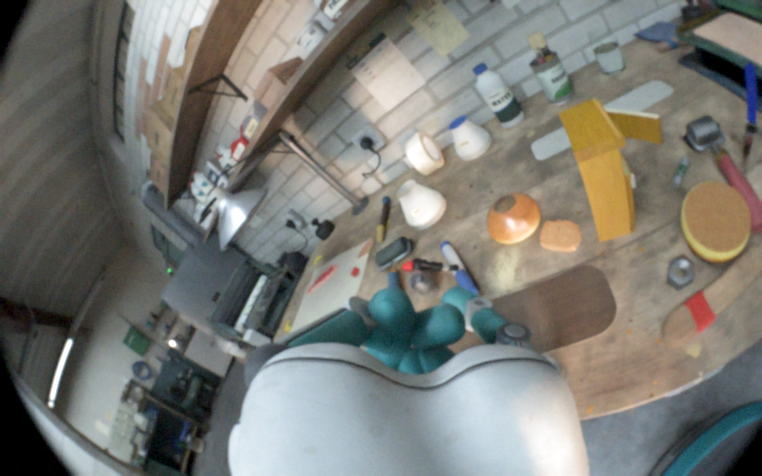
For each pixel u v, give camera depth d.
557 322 0.221
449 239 0.454
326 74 0.667
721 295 0.081
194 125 0.766
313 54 0.448
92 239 1.639
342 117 0.760
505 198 0.357
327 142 0.834
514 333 0.101
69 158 0.805
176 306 0.995
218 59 0.577
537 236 0.319
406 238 0.522
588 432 0.465
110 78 0.765
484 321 0.120
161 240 1.987
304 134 0.825
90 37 0.448
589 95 0.408
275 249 1.418
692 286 0.121
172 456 1.536
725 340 0.061
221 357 3.101
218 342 1.390
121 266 2.583
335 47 0.496
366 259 0.620
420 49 0.580
